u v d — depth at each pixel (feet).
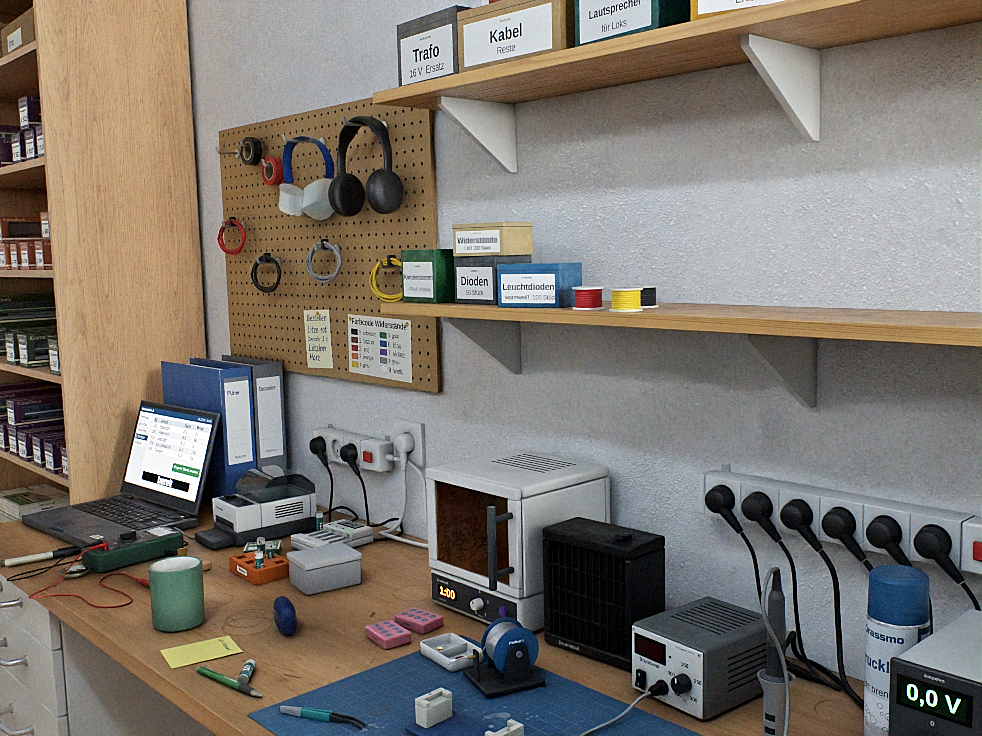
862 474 4.066
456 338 5.907
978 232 3.635
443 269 5.130
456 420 5.981
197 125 8.088
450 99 5.030
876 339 3.277
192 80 8.078
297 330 7.113
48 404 8.807
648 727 3.774
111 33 7.547
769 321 3.570
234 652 4.587
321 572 5.358
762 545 4.457
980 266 3.641
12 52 7.674
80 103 7.426
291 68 6.961
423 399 6.202
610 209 4.928
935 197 3.739
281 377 7.269
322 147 6.390
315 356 6.962
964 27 3.601
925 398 3.841
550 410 5.377
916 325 3.177
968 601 3.792
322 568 5.359
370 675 4.300
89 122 7.481
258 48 7.265
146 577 5.703
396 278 6.181
